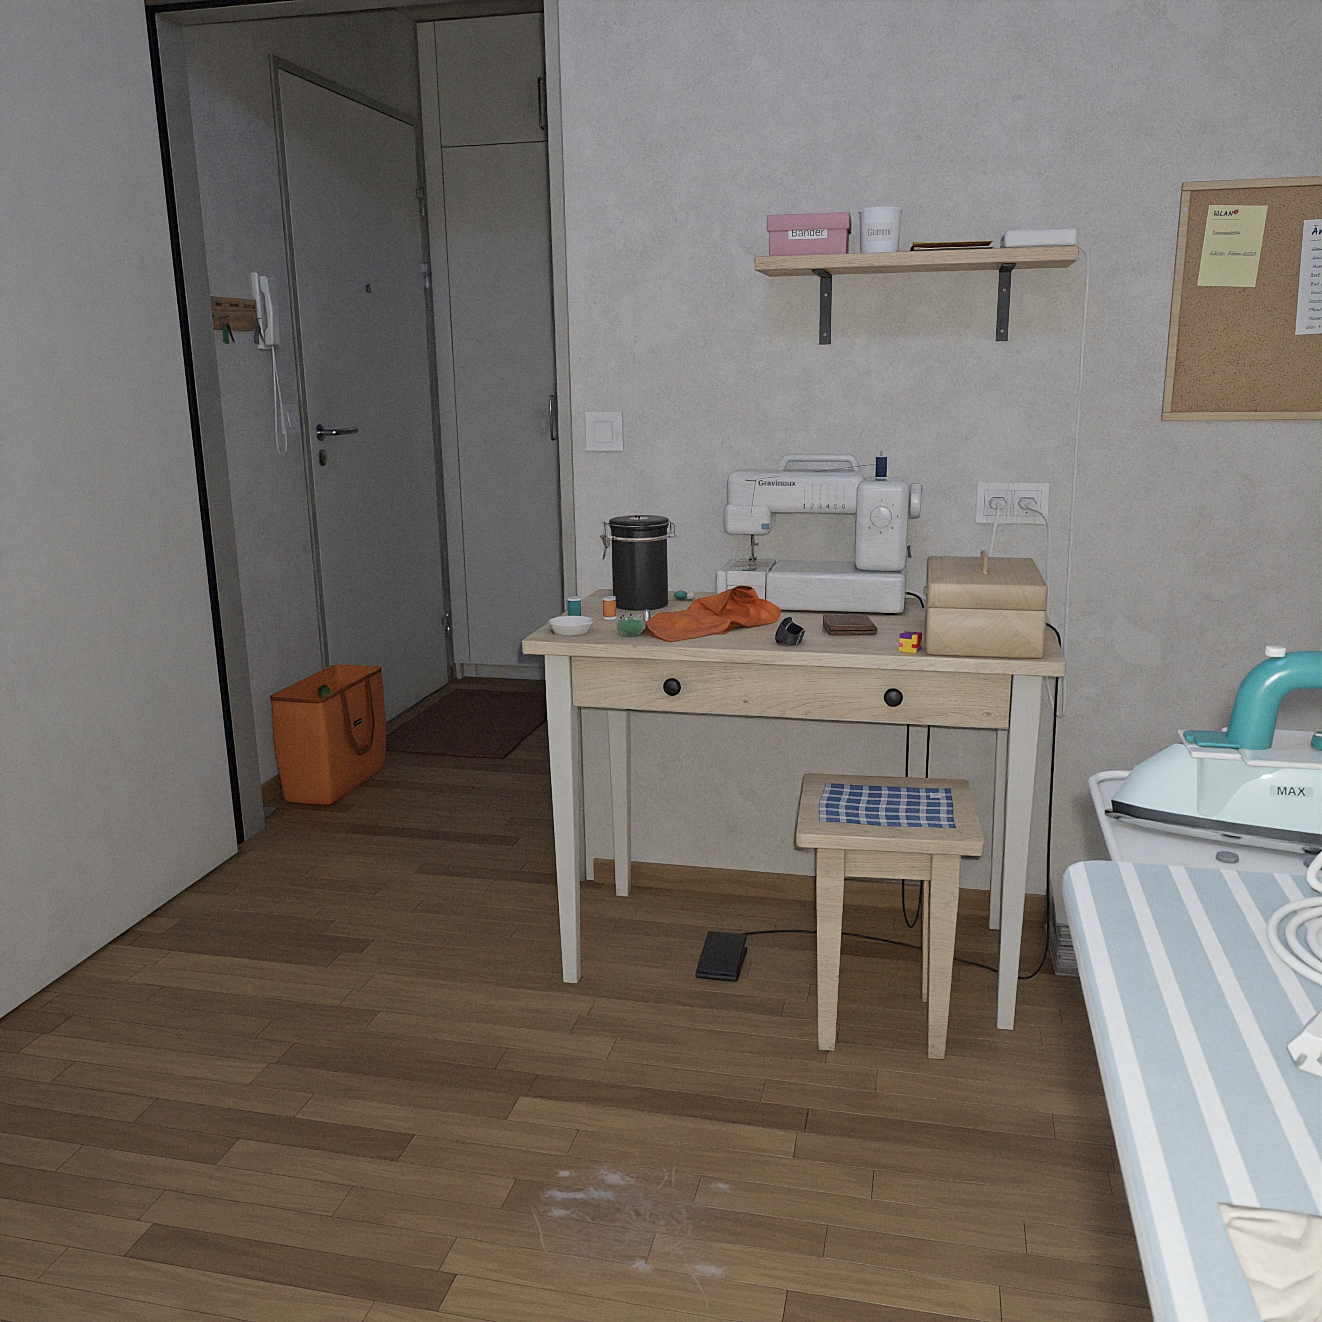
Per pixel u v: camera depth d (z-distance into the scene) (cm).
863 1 234.4
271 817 340.3
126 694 267.9
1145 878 81.9
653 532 247.7
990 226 239.1
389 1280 167.5
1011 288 241.1
